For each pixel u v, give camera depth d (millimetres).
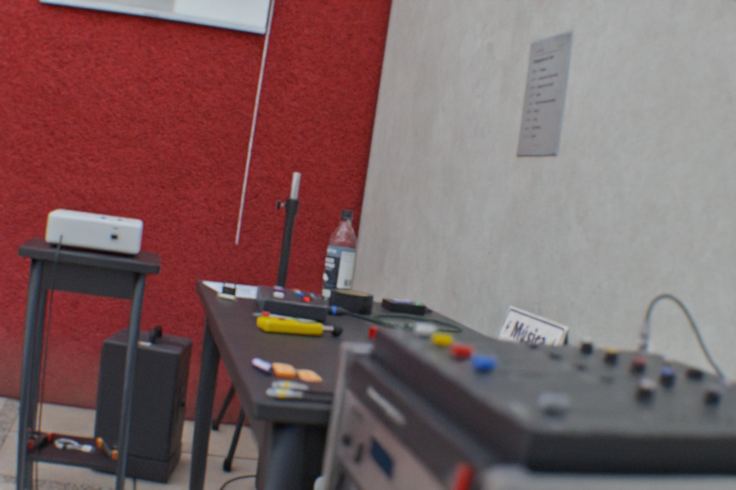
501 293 2366
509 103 2476
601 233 1884
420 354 979
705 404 879
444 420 851
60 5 3581
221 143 3794
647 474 724
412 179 3286
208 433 2527
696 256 1530
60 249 2420
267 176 3852
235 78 3787
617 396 871
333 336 1901
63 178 3642
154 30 3688
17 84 3563
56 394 3694
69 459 2450
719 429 757
